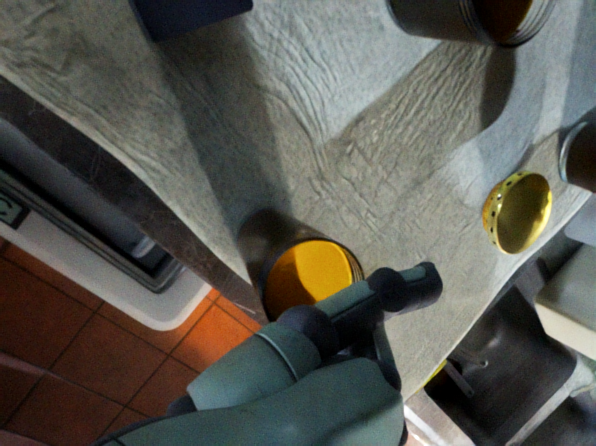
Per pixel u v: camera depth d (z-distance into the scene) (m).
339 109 0.326
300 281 0.293
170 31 0.241
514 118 0.407
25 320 1.039
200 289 0.523
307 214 0.359
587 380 1.112
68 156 0.267
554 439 1.455
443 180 0.405
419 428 0.848
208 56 0.272
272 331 0.132
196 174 0.304
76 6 0.233
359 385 0.133
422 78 0.345
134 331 1.179
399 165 0.375
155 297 0.502
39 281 1.011
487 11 0.257
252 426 0.114
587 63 0.414
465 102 0.373
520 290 0.947
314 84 0.310
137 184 0.292
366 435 0.136
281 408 0.120
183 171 0.299
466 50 0.350
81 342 1.128
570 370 1.058
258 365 0.123
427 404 0.831
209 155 0.301
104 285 0.470
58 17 0.232
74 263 0.445
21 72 0.236
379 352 0.153
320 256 0.288
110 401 1.253
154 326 0.526
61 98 0.249
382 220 0.396
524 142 0.428
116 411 1.278
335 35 0.300
